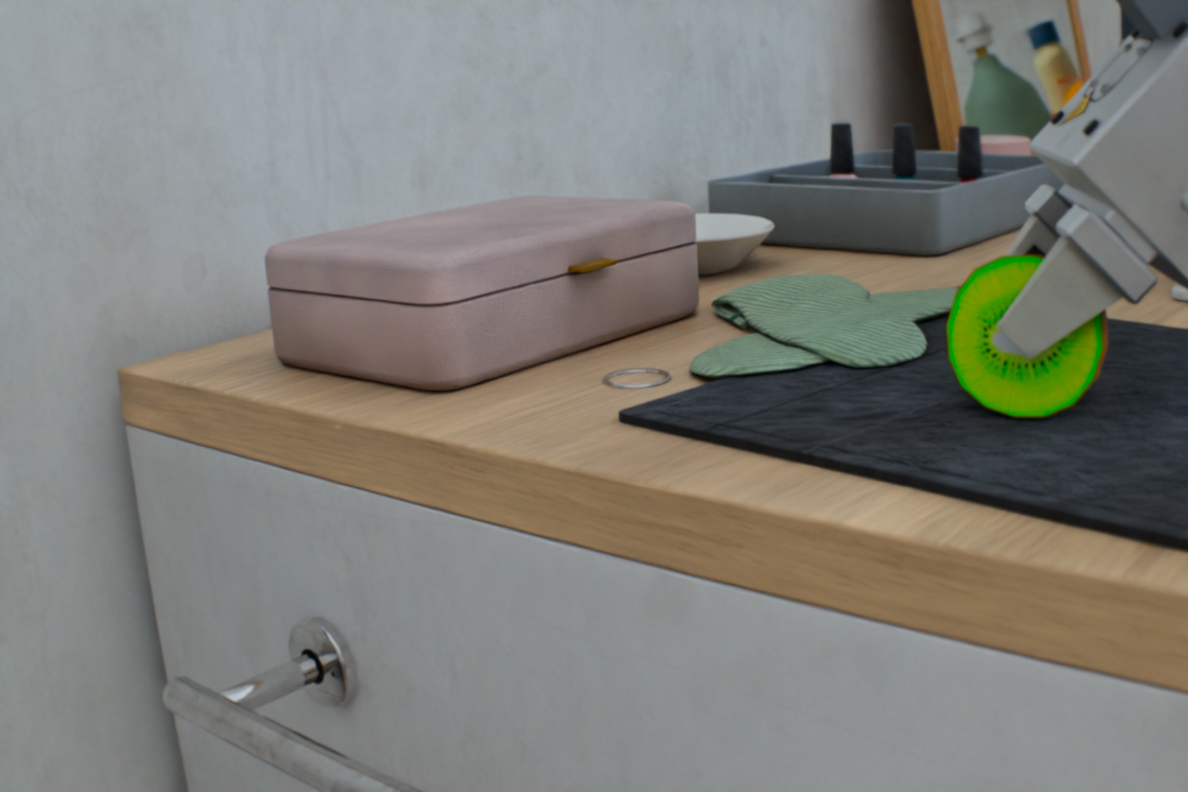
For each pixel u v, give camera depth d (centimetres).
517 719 49.1
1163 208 40.4
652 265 63.0
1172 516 35.5
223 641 61.8
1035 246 47.1
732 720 42.3
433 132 79.1
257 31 68.6
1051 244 47.2
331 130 73.3
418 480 49.6
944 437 43.9
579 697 46.6
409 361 54.6
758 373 52.9
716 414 48.1
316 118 72.4
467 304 54.1
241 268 69.9
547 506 45.5
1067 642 34.0
